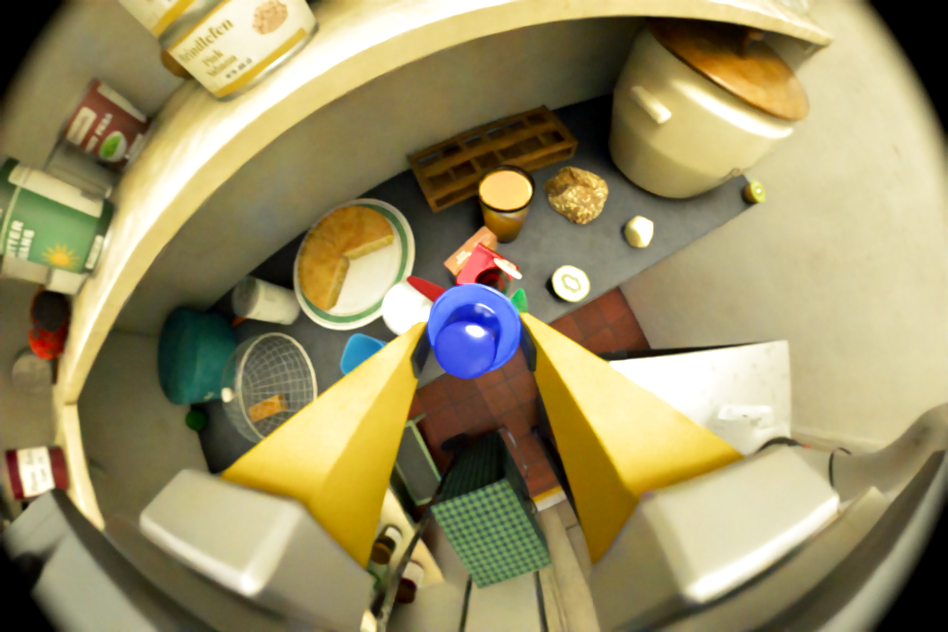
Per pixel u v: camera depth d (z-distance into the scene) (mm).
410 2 85
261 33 67
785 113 134
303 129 291
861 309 200
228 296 492
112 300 100
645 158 325
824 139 168
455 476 755
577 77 384
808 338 350
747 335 556
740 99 153
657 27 169
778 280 401
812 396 355
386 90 298
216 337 421
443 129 417
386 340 423
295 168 345
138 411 330
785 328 416
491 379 1227
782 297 403
